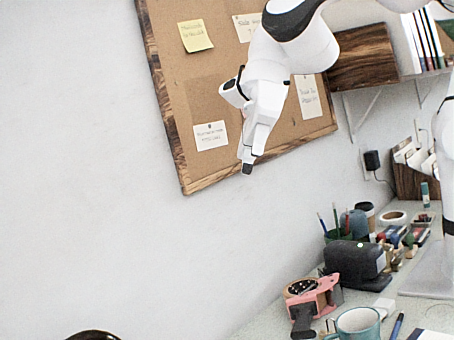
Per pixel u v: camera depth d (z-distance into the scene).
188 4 0.798
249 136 0.686
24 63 0.561
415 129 1.760
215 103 0.872
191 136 0.829
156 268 0.793
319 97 1.156
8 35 0.526
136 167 0.753
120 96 0.716
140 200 0.762
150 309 0.782
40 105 0.597
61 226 0.642
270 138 1.004
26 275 0.591
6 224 0.563
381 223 1.304
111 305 0.717
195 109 0.833
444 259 0.888
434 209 1.316
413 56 1.027
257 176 0.994
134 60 0.731
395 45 1.037
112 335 0.655
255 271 0.998
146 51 0.742
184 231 0.842
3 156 0.553
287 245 1.084
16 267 0.577
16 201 0.576
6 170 0.559
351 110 1.317
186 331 0.848
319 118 1.156
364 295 0.936
